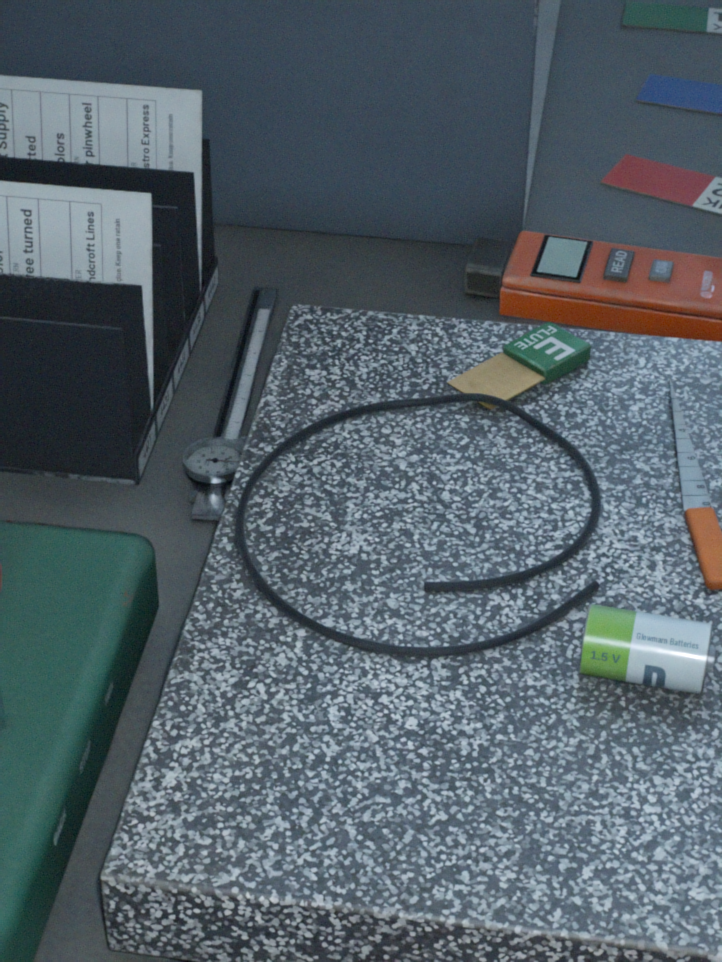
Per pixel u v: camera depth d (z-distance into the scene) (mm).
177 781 831
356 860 796
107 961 825
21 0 1247
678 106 1480
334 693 876
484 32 1211
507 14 1201
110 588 916
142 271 1103
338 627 912
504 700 873
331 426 1043
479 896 782
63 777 823
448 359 1096
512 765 841
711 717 865
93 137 1210
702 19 1609
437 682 882
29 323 1032
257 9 1225
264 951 802
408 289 1265
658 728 860
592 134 1445
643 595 932
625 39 1581
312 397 1065
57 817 812
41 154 1220
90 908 848
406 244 1312
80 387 1055
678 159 1414
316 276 1278
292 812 818
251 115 1273
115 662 889
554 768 839
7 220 1101
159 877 788
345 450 1026
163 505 1079
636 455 1024
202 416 1148
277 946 799
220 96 1268
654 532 972
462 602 927
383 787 830
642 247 1255
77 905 849
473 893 783
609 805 822
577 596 924
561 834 809
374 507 986
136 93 1193
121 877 788
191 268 1209
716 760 844
